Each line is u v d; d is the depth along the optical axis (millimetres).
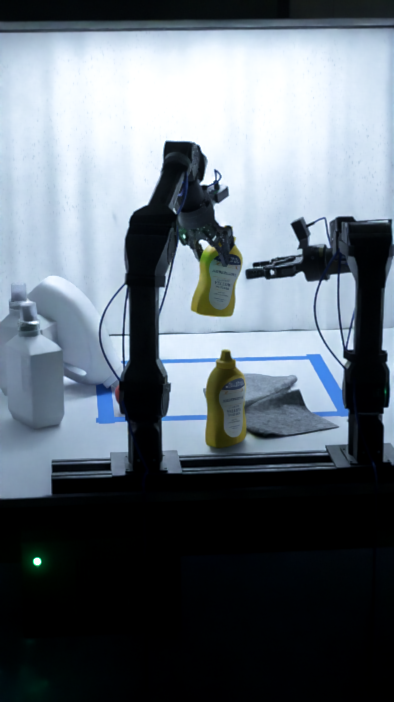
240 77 3664
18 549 4063
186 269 3782
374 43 3676
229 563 3856
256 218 3767
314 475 2747
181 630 3482
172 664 3318
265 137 3714
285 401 3166
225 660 3334
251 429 3025
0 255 3731
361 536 4151
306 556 3896
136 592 3442
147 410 2708
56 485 2709
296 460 2813
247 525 4108
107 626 3458
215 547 4116
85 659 3344
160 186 2798
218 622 3521
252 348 3674
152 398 2698
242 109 3684
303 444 2968
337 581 3743
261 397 3217
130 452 2739
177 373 3465
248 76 3668
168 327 3825
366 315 2688
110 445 2970
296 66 3680
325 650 3378
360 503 2773
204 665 3312
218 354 3622
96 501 2705
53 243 3734
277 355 3610
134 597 3444
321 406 3210
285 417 3114
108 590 3434
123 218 3738
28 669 3300
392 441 2982
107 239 3750
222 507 2752
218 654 3363
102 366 3307
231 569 3819
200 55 3646
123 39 3620
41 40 3606
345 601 3629
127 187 3715
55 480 2701
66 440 3002
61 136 3666
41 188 3701
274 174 3736
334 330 3839
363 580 3747
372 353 2715
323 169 3744
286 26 3617
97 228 3734
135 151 3690
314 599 3641
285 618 3540
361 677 3253
